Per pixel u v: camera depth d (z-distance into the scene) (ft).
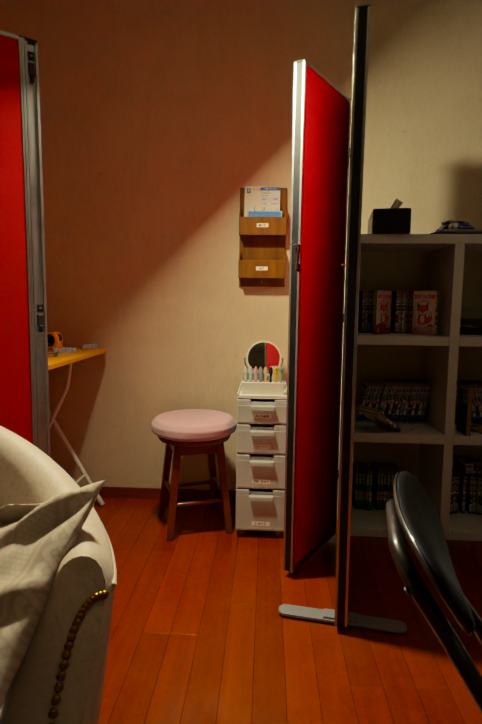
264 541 6.386
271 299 7.327
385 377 7.308
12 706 1.871
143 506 7.422
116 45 7.084
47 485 2.597
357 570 5.733
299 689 3.980
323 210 5.552
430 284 7.029
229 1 6.947
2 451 2.803
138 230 7.328
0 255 4.706
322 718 3.713
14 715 1.858
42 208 4.862
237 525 6.448
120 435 7.658
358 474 7.095
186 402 7.551
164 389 7.549
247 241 7.225
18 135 4.700
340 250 6.001
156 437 7.631
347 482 4.493
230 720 3.683
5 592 1.926
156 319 7.447
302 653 4.379
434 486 6.724
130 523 6.856
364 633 4.655
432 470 6.812
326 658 4.324
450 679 4.119
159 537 6.460
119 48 7.086
